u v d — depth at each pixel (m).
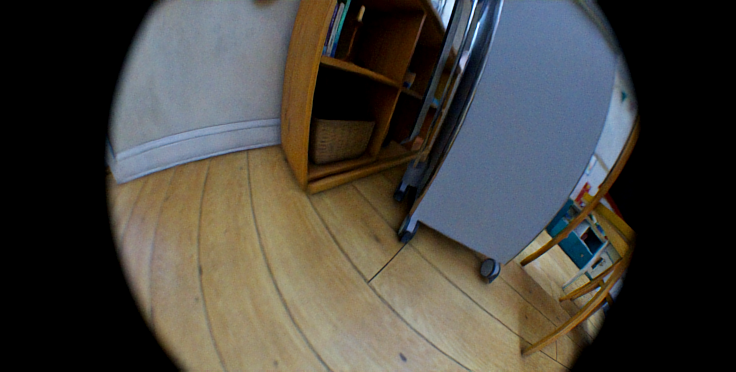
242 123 0.431
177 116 0.173
